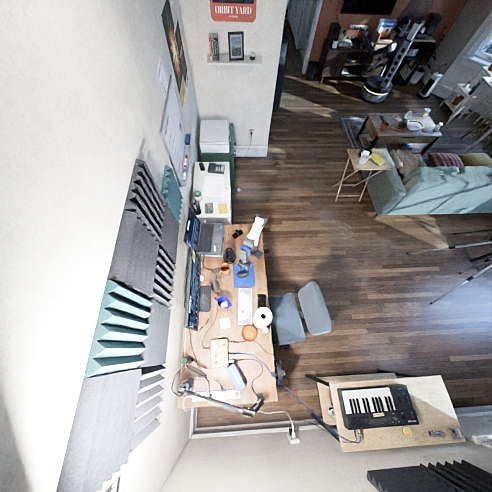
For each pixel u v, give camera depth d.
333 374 2.170
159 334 1.078
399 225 2.994
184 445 1.593
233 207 3.017
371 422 1.363
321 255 2.745
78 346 0.578
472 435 1.425
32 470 0.441
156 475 1.065
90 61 0.666
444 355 2.288
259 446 1.551
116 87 0.813
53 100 0.523
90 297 0.631
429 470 1.085
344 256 2.752
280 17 2.030
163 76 1.382
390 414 1.386
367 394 1.437
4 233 0.402
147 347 0.918
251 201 3.075
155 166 1.191
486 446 1.363
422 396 1.495
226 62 2.197
